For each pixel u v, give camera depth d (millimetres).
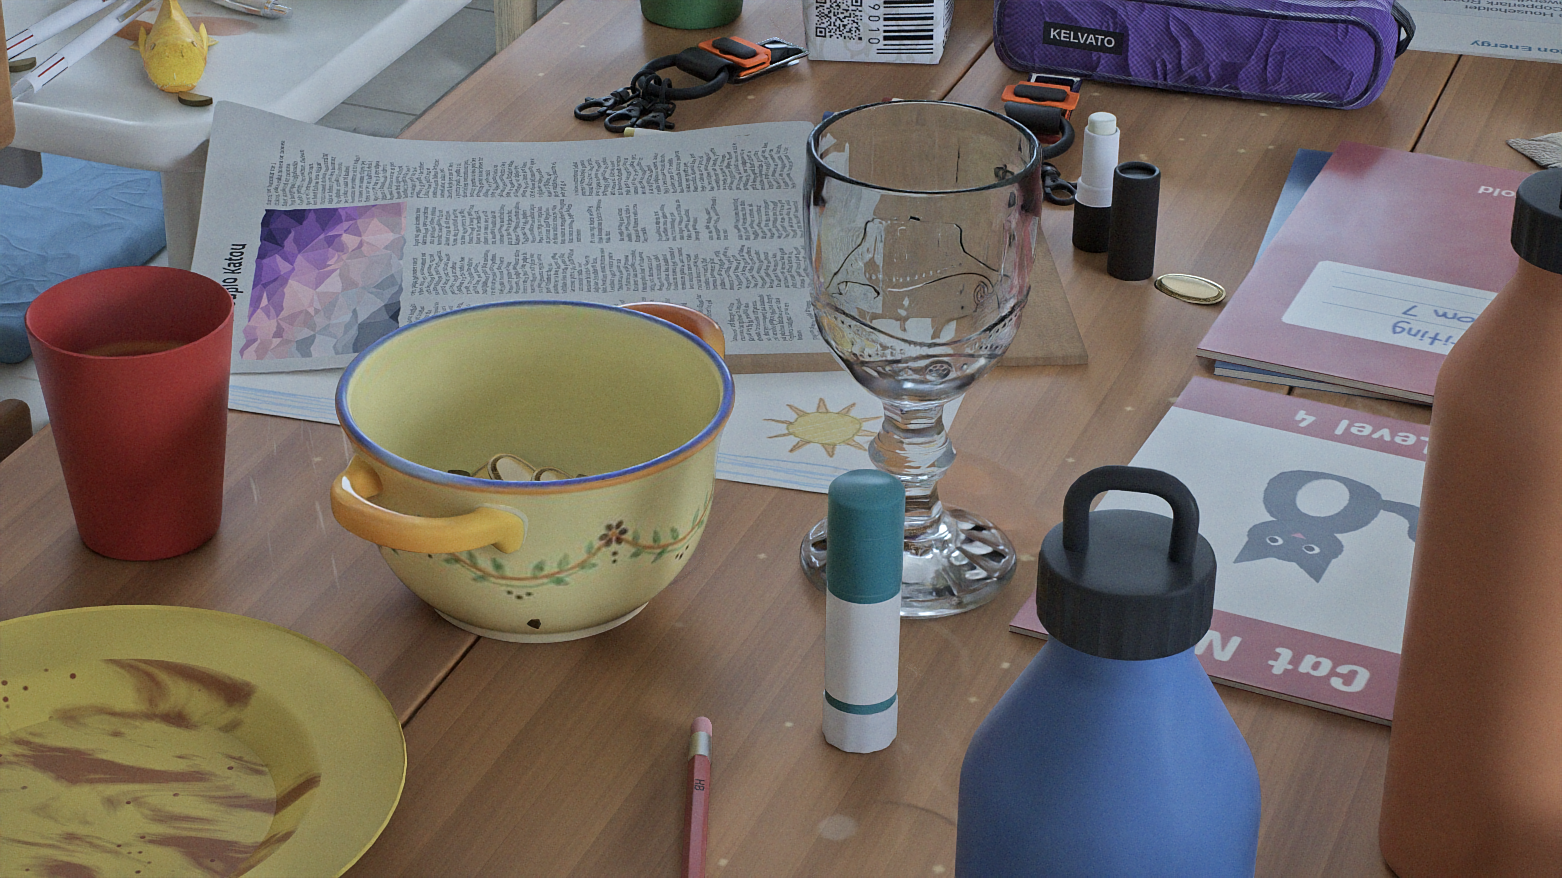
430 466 1173
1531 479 912
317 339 1317
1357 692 1094
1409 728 980
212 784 1034
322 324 1328
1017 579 1161
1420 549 959
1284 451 1242
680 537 1106
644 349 1167
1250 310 1337
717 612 1139
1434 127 1530
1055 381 1297
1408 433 1256
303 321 1331
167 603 1139
